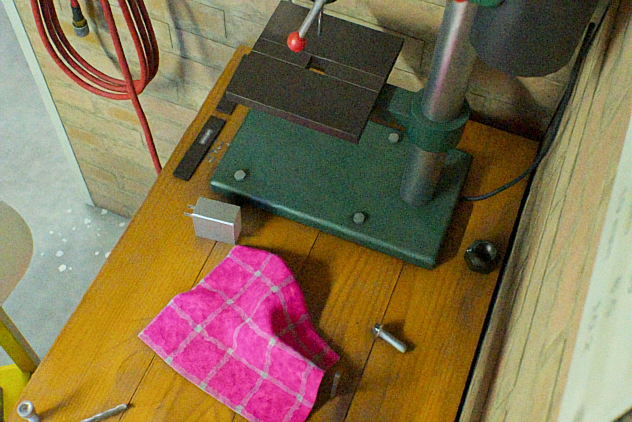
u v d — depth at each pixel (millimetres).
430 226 1070
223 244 1073
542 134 1236
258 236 1082
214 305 1011
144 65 1331
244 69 949
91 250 2046
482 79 1187
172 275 1045
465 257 1070
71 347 986
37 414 926
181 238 1075
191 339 994
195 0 1291
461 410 980
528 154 1177
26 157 2191
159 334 994
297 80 944
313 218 1071
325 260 1067
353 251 1076
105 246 2054
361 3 1157
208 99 1206
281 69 952
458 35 804
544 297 660
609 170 586
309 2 1195
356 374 984
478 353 1024
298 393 953
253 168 1108
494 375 798
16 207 2105
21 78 2337
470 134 1192
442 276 1062
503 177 1153
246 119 1154
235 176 1092
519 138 1192
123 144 1777
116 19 1410
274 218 1099
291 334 989
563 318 547
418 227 1068
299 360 938
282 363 947
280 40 977
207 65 1420
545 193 941
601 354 384
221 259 1061
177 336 995
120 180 1934
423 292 1048
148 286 1035
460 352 1005
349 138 912
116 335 997
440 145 944
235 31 1313
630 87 618
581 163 731
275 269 1017
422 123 924
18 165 2175
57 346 986
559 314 567
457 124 925
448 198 1096
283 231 1088
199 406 954
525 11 711
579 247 586
